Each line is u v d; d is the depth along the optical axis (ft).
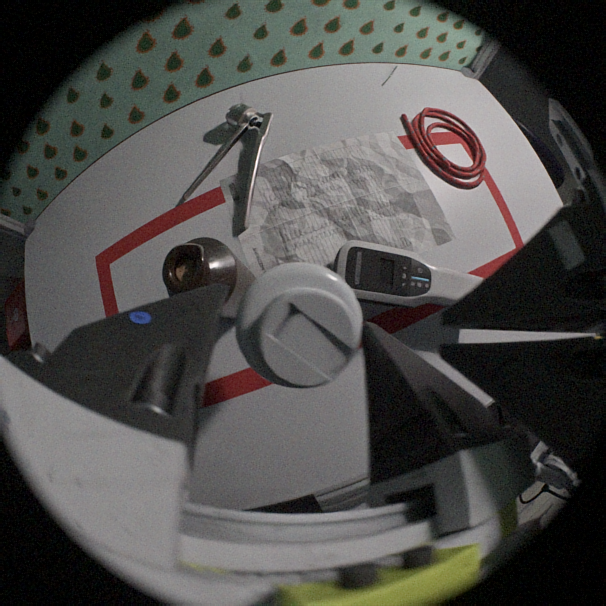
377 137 1.156
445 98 1.208
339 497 0.933
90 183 1.128
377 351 0.299
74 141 0.845
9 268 2.041
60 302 1.073
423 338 1.087
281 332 0.245
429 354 1.082
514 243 1.131
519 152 1.194
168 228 1.107
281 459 1.041
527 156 1.196
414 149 1.158
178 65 0.814
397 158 1.148
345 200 1.124
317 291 0.244
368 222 1.118
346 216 1.119
